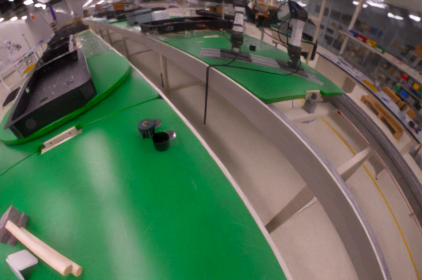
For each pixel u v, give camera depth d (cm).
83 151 60.1
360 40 60.5
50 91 84.6
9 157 69.2
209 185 47.5
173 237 42.9
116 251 43.3
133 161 54.4
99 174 54.2
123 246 43.6
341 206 43.1
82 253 44.1
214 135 161.0
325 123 156.5
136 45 328.1
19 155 67.7
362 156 60.7
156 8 205.1
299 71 70.8
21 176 61.0
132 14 163.8
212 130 164.2
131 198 48.9
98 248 44.2
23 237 39.1
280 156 142.4
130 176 52.1
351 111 65.6
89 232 46.4
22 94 79.0
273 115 58.9
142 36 134.8
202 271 38.7
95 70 86.3
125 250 43.1
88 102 67.9
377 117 159.6
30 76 89.0
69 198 52.1
